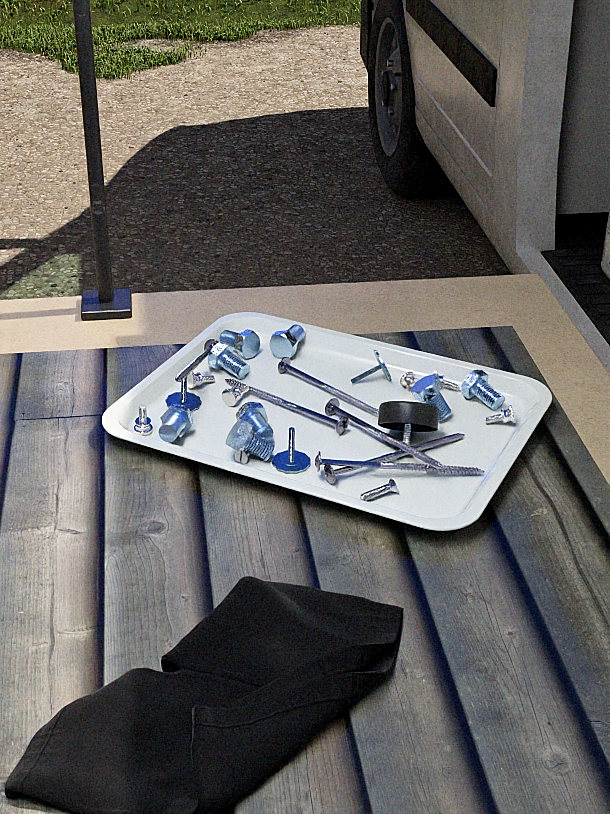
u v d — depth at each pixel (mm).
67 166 4109
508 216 2573
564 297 2366
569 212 2613
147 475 1159
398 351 1334
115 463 1176
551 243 2556
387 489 1123
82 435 1218
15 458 1181
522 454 1198
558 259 2520
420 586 1022
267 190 3940
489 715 896
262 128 4476
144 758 850
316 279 3365
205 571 1036
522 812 820
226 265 3438
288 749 850
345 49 5431
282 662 923
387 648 953
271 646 932
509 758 861
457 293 1510
